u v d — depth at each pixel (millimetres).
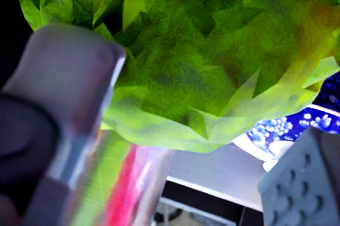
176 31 92
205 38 88
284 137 250
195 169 461
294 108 128
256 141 273
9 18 232
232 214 656
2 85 226
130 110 97
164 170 286
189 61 86
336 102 233
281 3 85
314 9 89
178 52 88
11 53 230
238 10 87
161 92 91
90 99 51
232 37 84
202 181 456
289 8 86
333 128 235
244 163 464
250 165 463
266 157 309
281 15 86
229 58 85
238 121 94
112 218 248
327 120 233
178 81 88
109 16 122
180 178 457
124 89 94
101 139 262
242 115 92
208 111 89
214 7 103
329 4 94
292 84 95
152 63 92
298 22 87
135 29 111
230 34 83
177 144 102
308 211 62
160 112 93
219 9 103
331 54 104
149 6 106
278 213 70
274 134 252
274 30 87
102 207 247
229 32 83
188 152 470
